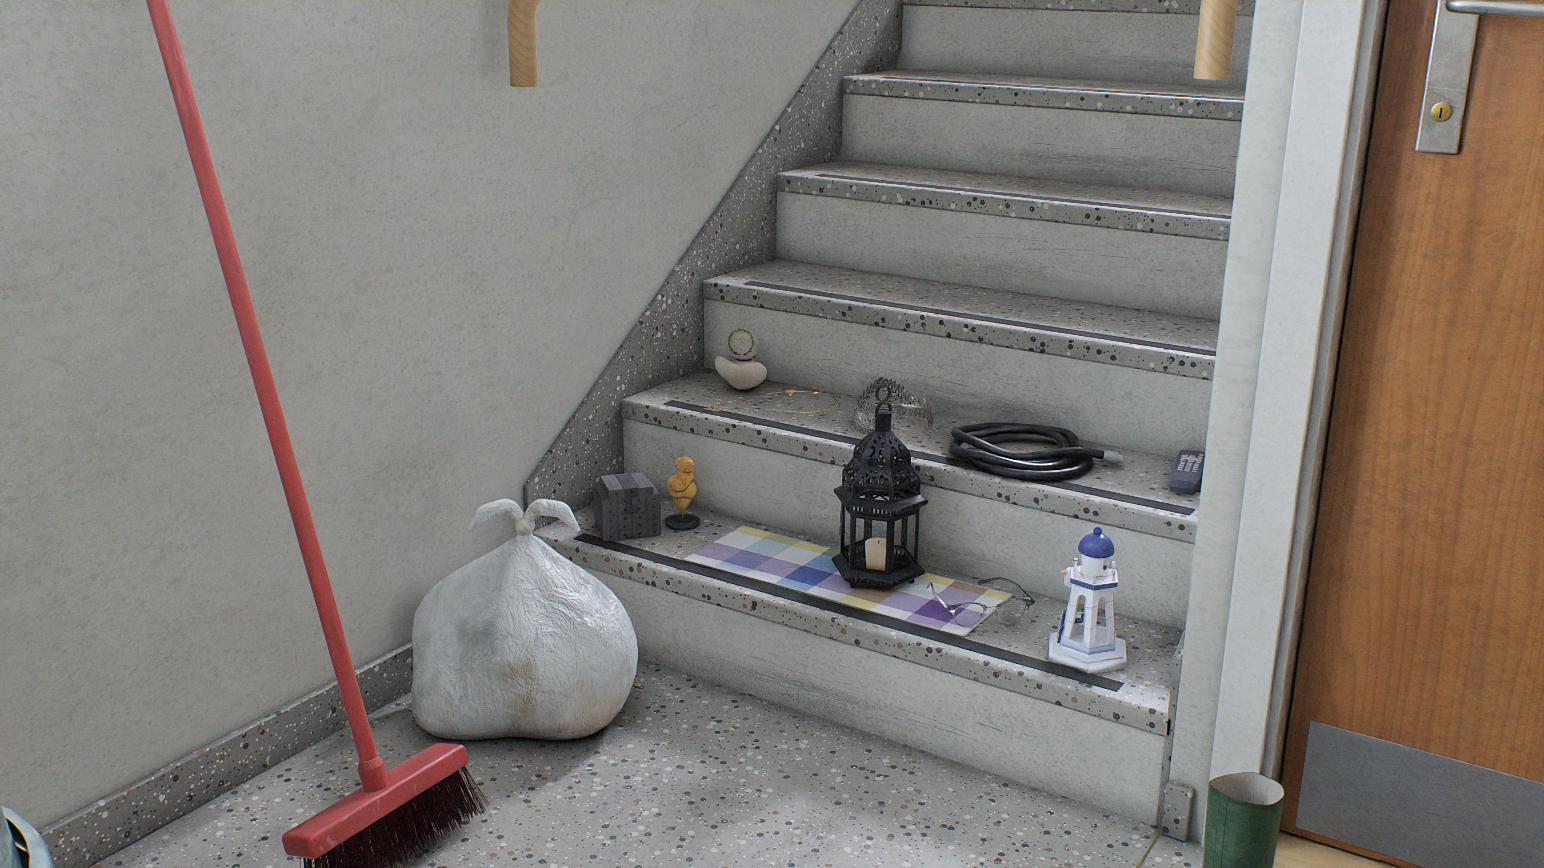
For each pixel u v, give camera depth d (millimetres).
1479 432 1694
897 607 2263
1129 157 2850
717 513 2634
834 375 2735
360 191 2099
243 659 2076
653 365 2754
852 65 3166
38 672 1811
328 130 2031
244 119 1914
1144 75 3051
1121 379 2427
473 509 2424
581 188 2505
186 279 1885
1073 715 2044
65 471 1791
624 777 2125
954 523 2373
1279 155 1690
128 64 1763
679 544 2497
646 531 2523
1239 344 1774
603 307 2615
